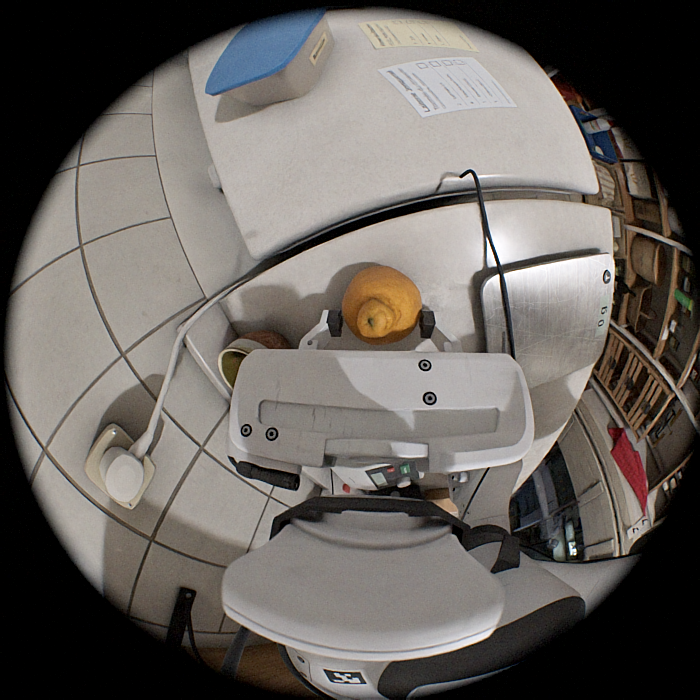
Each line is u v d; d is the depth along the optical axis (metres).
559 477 1.405
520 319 0.161
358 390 0.111
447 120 0.099
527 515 1.963
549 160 0.080
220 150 0.141
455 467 0.074
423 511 0.066
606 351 0.746
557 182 0.096
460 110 0.084
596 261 0.092
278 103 0.100
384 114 0.110
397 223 0.155
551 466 1.678
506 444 0.077
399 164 0.151
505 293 0.148
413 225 0.153
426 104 0.090
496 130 0.087
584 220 0.084
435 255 0.165
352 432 0.101
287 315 0.234
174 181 0.147
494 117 0.074
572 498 0.976
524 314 0.157
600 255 0.085
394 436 0.098
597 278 0.101
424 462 0.109
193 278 0.216
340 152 0.150
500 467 0.259
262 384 0.119
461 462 0.074
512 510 2.801
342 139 0.139
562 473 1.359
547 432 0.275
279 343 0.217
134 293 0.130
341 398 0.110
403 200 0.186
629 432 0.423
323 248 0.181
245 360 0.130
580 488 0.711
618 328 0.576
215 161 0.153
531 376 0.195
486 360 0.112
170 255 0.175
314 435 0.099
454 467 0.075
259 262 0.359
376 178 0.166
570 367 0.171
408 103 0.094
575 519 0.985
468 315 0.192
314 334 0.147
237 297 0.231
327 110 0.112
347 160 0.156
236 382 0.122
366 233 0.166
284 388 0.116
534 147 0.079
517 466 0.251
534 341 0.169
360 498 0.086
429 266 0.173
